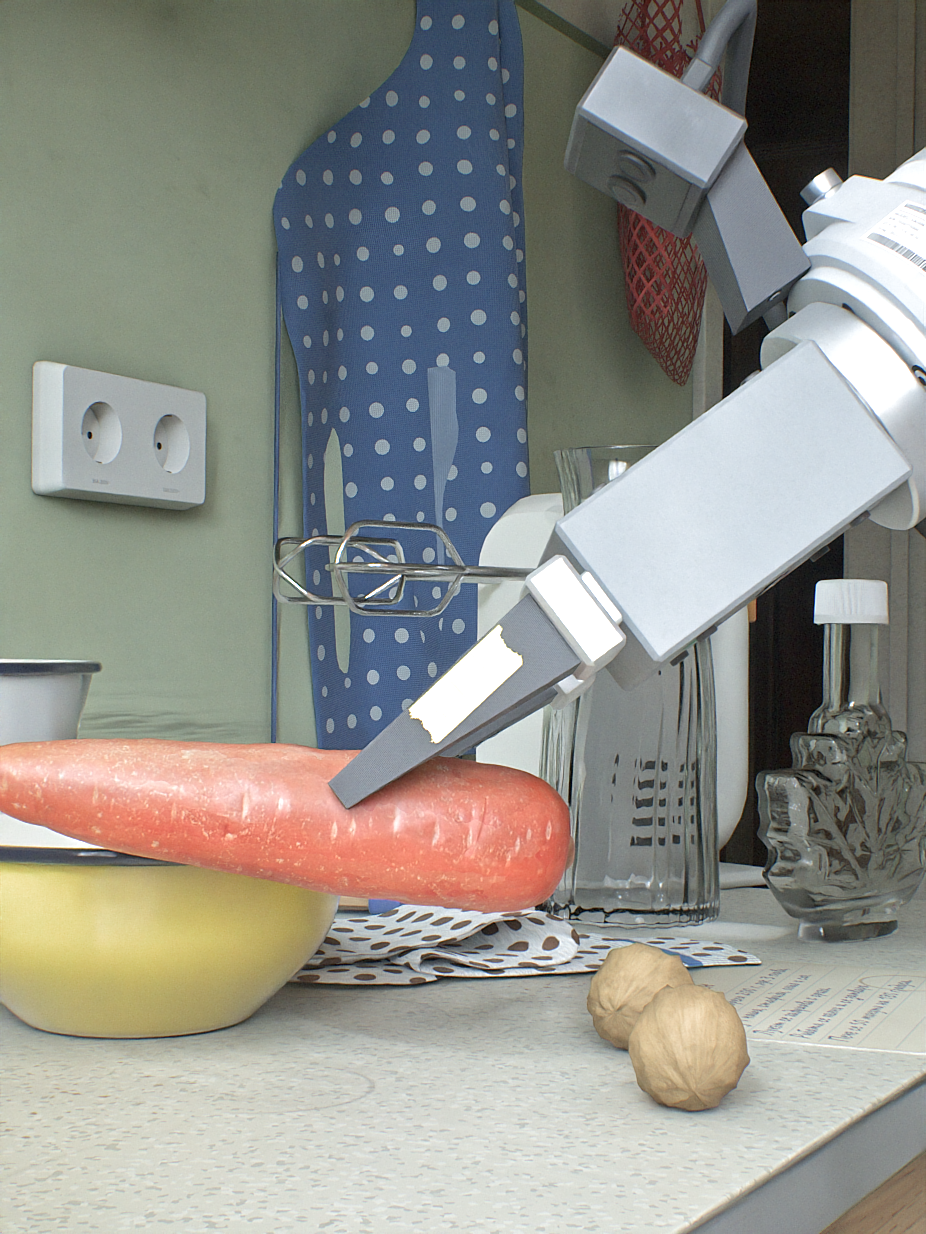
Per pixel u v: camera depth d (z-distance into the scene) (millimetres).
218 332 1379
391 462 1537
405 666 1544
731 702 1002
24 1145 459
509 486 1502
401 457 1536
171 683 1334
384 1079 533
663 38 1875
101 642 1269
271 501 1437
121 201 1285
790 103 5817
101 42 1267
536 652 485
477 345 1506
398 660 1546
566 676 502
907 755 3007
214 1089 519
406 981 676
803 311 536
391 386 1533
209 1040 583
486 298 1508
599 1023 569
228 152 1388
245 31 1406
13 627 1197
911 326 506
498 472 1500
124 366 1289
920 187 521
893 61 3035
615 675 557
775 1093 522
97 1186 425
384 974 680
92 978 560
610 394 1951
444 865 506
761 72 5510
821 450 506
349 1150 458
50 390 1206
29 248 1208
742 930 826
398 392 1534
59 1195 418
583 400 1897
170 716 1333
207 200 1367
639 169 538
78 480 1217
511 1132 476
